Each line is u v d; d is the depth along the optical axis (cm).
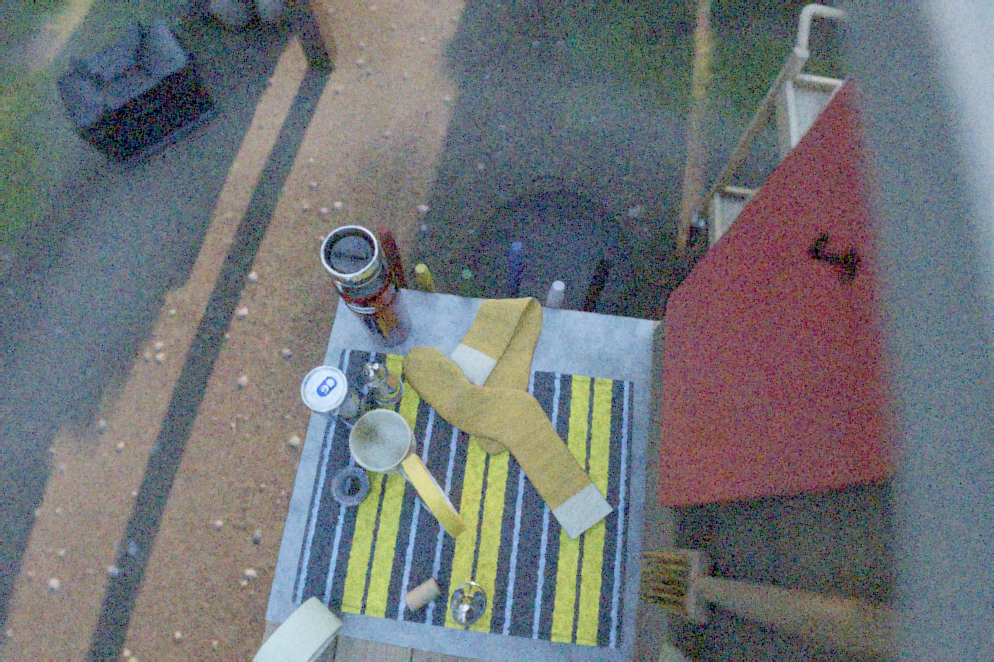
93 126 175.3
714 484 45.8
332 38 208.2
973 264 8.3
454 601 63.6
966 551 7.6
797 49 112.6
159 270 184.9
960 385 8.4
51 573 151.3
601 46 216.5
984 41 9.2
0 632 144.6
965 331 8.5
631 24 220.6
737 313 46.2
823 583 31.6
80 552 153.6
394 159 198.8
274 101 208.8
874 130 11.6
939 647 7.7
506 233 166.6
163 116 190.9
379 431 78.2
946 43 9.3
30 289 183.1
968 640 7.1
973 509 7.7
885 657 20.9
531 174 196.2
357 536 74.9
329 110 206.8
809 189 36.5
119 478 161.3
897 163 10.7
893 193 10.8
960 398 8.3
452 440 79.2
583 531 74.2
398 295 73.0
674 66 213.0
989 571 7.2
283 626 62.3
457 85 210.2
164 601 149.5
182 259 186.2
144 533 155.8
